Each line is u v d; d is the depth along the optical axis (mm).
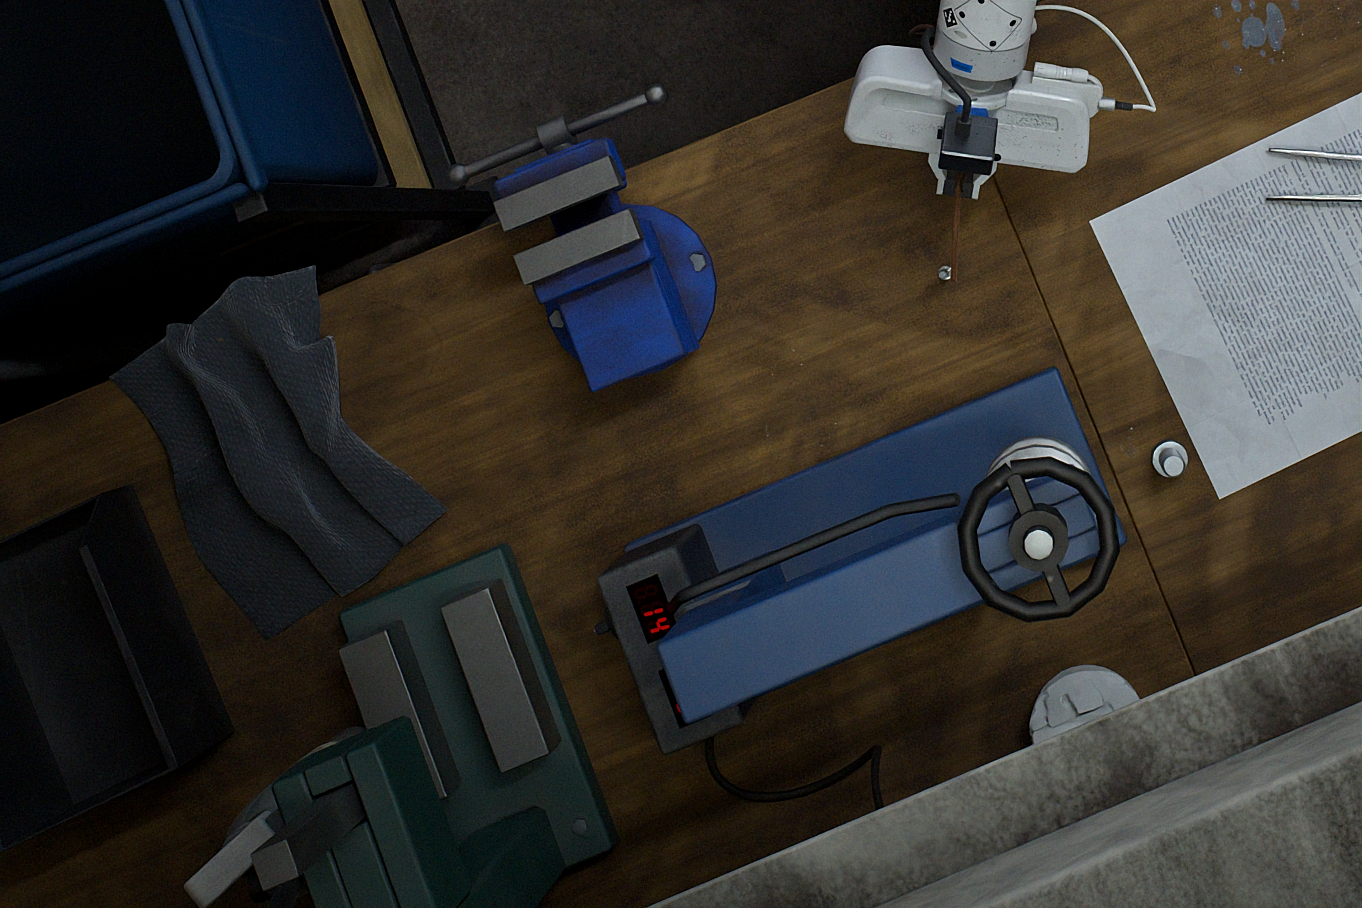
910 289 1788
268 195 1904
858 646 1436
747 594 1558
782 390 1779
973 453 1744
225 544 1765
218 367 1778
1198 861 592
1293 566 1763
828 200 1796
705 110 2705
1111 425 1775
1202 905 590
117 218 1857
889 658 1756
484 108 2706
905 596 1439
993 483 1411
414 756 1475
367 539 1765
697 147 1801
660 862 1739
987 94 1643
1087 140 1662
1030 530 1398
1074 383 1780
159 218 1859
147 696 1633
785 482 1742
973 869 628
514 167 2698
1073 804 638
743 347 1783
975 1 1576
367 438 1776
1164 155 1799
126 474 1774
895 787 1745
